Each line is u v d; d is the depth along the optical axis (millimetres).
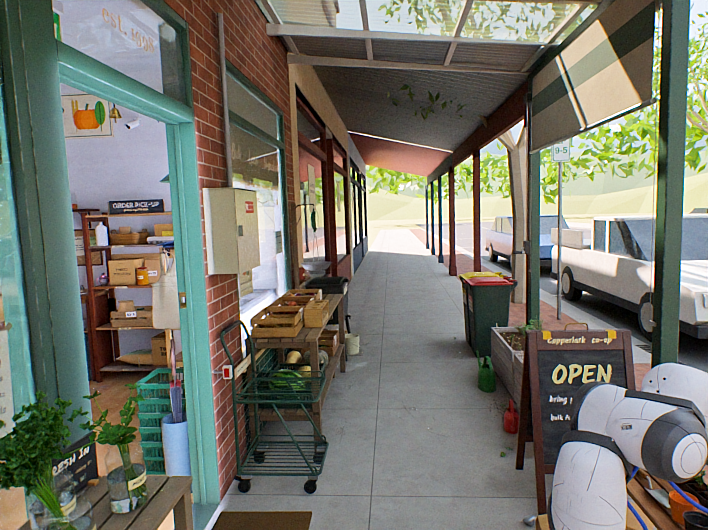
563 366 2552
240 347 3103
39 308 1357
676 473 691
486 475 2867
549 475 2844
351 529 2421
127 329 5096
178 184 2479
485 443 3258
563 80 3686
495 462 3010
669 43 2301
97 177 4943
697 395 763
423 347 5591
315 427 3071
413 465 3009
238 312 3094
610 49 2897
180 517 1421
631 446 732
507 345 4012
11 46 1281
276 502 2670
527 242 4696
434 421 3624
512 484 2765
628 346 2532
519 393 3638
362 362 5111
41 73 1387
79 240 5015
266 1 3560
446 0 3349
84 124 4883
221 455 2718
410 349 5529
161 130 4841
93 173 4942
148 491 1381
